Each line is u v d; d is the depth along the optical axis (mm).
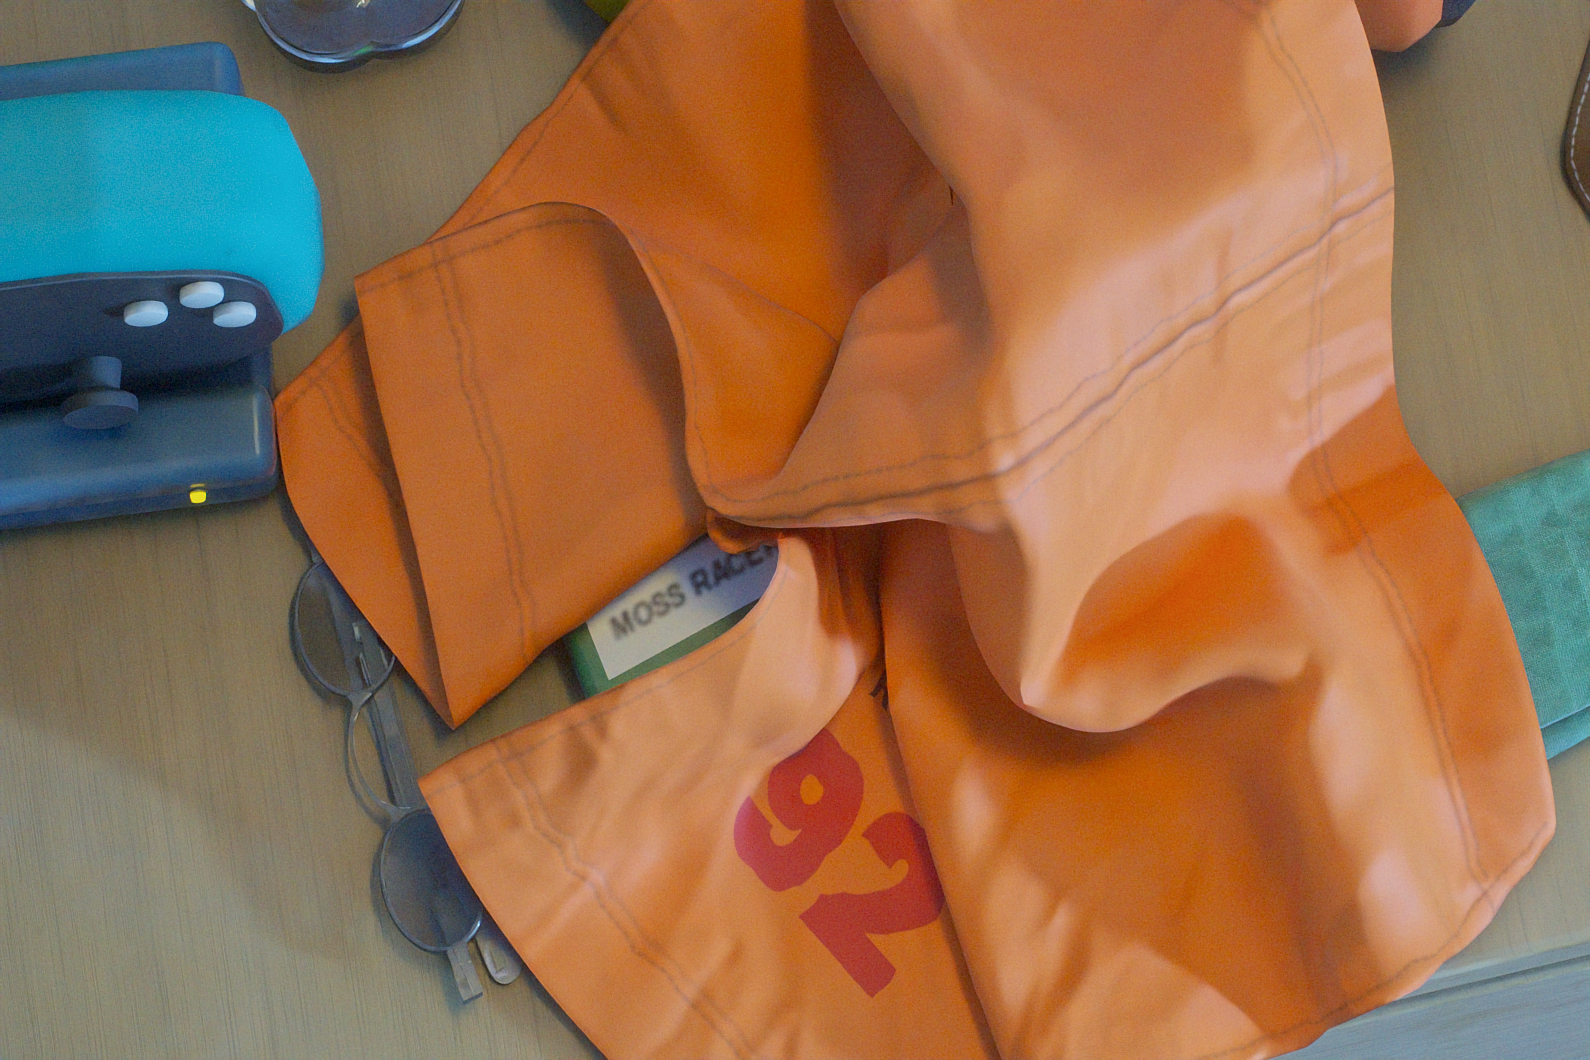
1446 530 1148
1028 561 1085
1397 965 1109
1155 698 1116
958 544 1105
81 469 1135
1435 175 1187
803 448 1098
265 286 1092
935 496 1077
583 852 1132
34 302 1077
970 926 1131
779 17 1155
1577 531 1151
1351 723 1112
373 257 1178
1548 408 1175
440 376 1150
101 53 1188
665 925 1140
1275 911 1137
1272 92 1110
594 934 1139
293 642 1158
